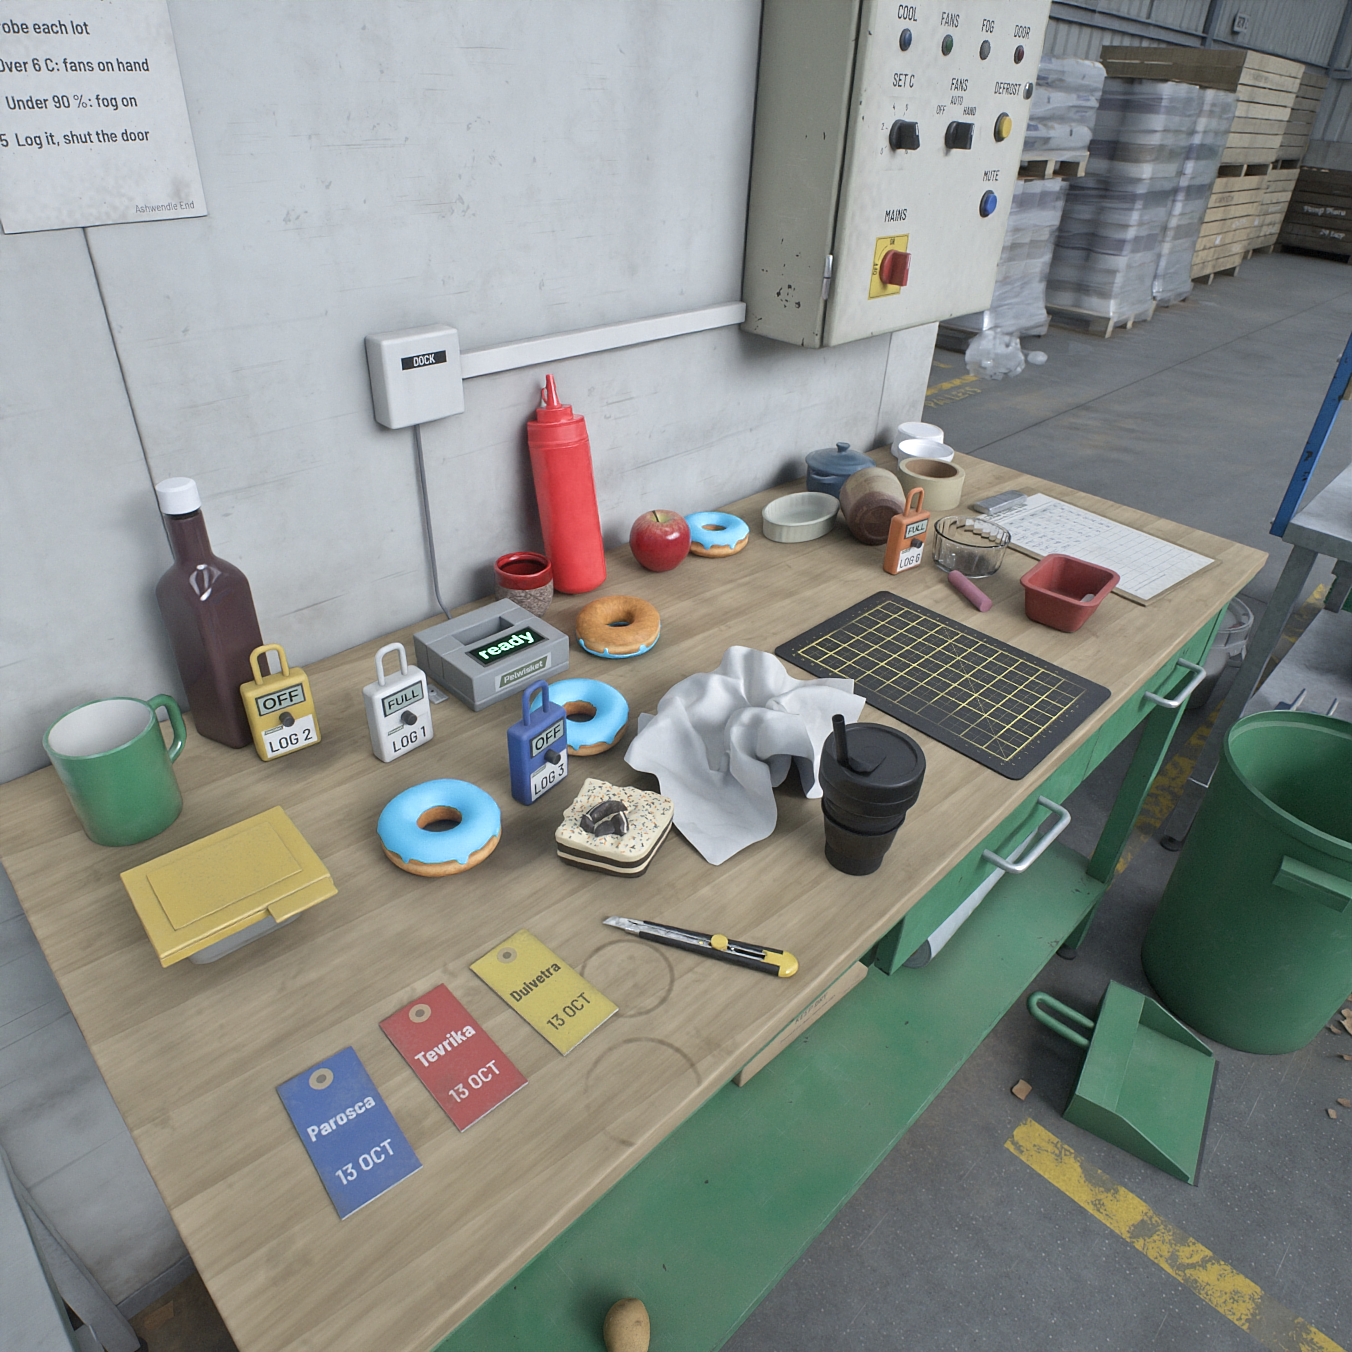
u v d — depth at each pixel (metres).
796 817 0.784
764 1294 1.062
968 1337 1.202
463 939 0.661
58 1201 1.019
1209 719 2.449
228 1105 0.546
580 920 0.680
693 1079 0.574
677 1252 1.086
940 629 1.057
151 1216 1.134
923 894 0.737
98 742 0.742
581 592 1.079
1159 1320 1.221
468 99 0.827
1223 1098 1.509
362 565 0.961
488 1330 1.007
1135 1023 1.546
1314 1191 1.375
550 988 0.626
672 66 0.967
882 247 1.115
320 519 0.904
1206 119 6.529
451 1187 0.511
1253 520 3.642
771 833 0.766
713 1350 1.003
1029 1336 1.204
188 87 0.670
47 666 0.776
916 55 1.010
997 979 1.443
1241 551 1.281
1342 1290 1.252
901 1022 1.371
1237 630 2.328
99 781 0.683
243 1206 0.497
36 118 0.612
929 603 1.114
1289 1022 1.518
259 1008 0.605
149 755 0.705
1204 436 4.541
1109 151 5.969
